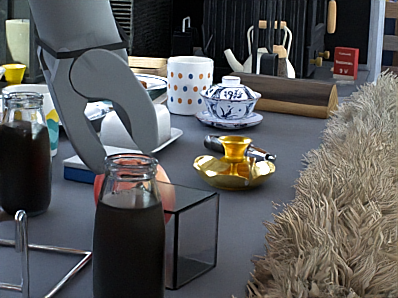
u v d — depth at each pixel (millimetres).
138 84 750
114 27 743
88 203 1057
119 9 2482
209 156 1202
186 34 2486
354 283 685
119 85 745
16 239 701
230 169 1203
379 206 808
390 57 4519
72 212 1022
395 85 1420
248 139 1159
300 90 1608
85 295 793
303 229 767
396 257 723
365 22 3037
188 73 1544
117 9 2484
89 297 789
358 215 760
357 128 1155
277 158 1300
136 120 767
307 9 2580
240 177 1109
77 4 711
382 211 817
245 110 1464
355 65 2830
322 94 1590
